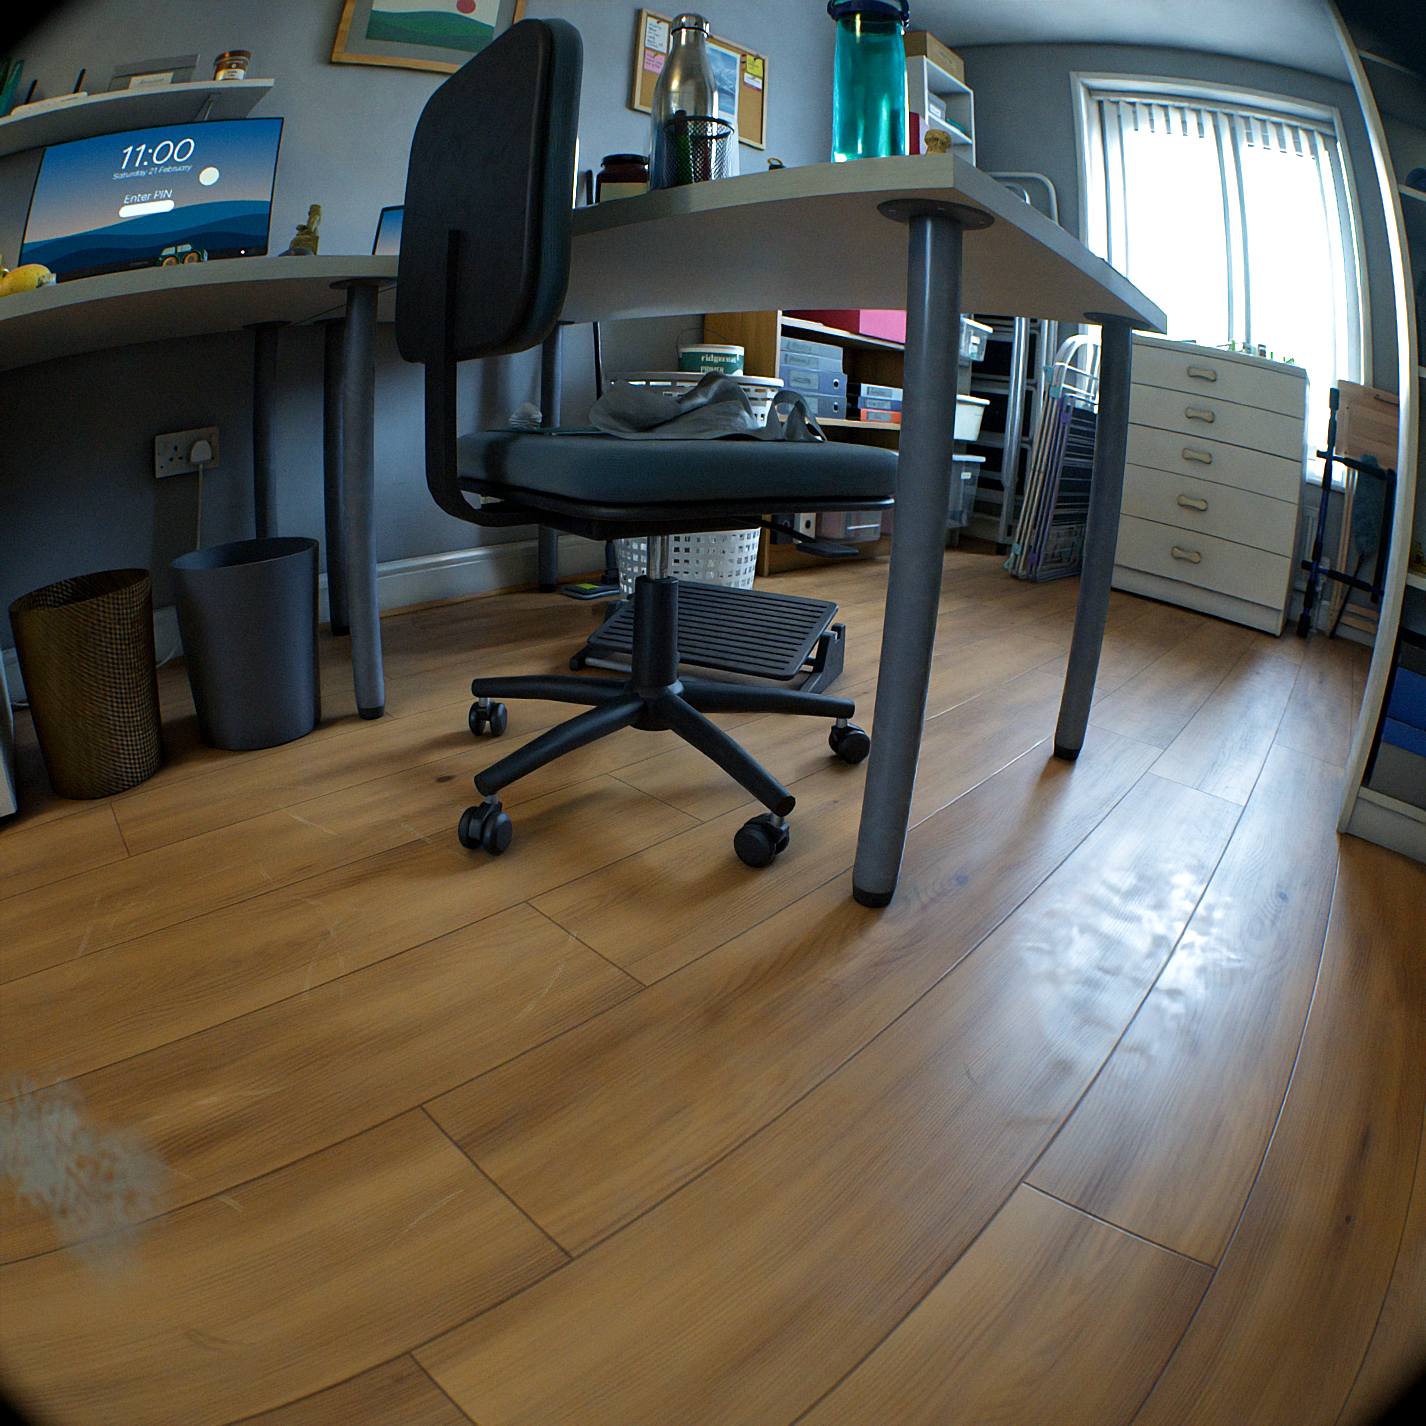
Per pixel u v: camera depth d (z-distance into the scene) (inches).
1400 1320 10.77
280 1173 19.43
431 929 31.82
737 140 85.41
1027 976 30.25
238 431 59.84
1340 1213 16.33
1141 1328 14.89
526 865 36.85
